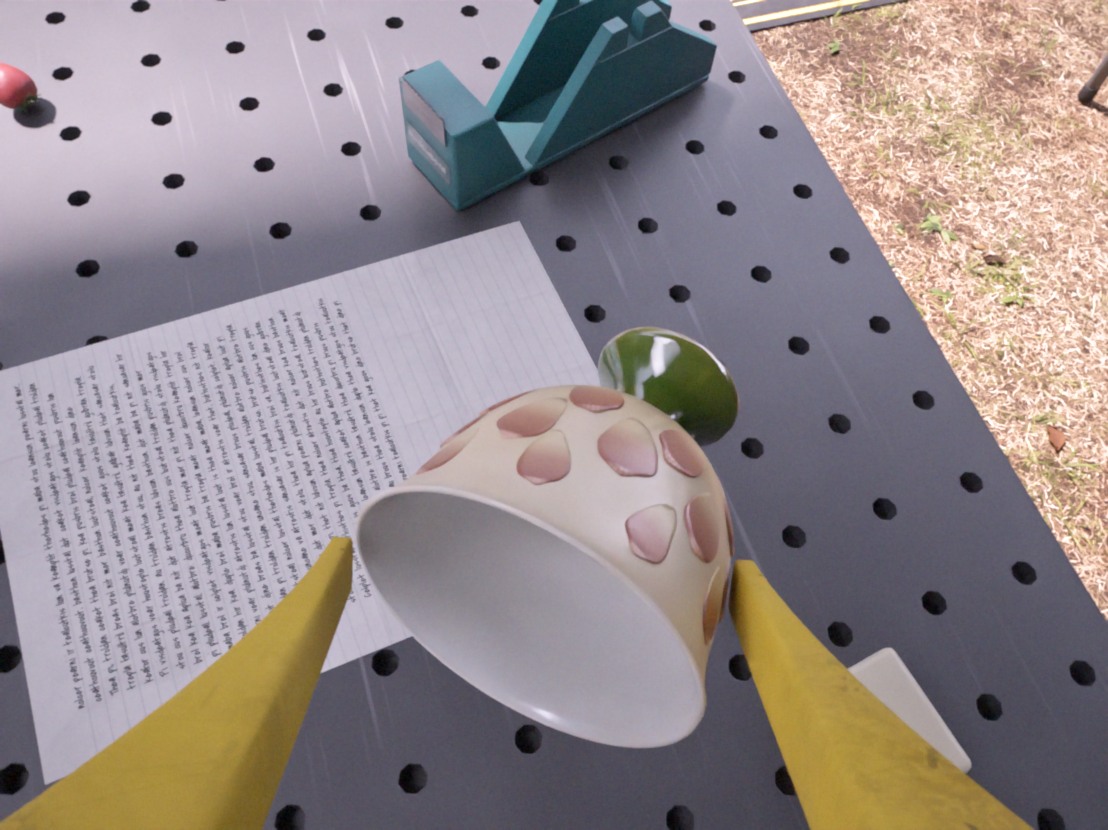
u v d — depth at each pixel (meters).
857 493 0.483
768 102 0.617
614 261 0.544
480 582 0.198
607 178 0.574
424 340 0.508
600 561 0.139
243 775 0.105
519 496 0.144
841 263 0.570
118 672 0.413
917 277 1.505
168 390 0.481
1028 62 1.782
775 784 0.423
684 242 0.554
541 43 0.555
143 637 0.421
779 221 0.568
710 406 0.197
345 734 0.408
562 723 0.188
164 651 0.419
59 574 0.432
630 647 0.192
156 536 0.444
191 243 0.530
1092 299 1.516
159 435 0.469
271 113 0.579
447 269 0.532
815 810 0.122
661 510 0.153
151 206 0.538
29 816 0.094
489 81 0.607
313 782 0.398
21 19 0.601
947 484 0.489
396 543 0.181
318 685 0.417
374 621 0.432
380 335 0.507
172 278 0.515
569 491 0.147
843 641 0.457
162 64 0.592
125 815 0.095
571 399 0.166
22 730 0.399
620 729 0.181
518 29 0.632
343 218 0.544
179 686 0.412
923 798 0.109
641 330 0.197
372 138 0.575
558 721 0.189
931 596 0.467
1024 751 0.426
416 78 0.516
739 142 0.597
